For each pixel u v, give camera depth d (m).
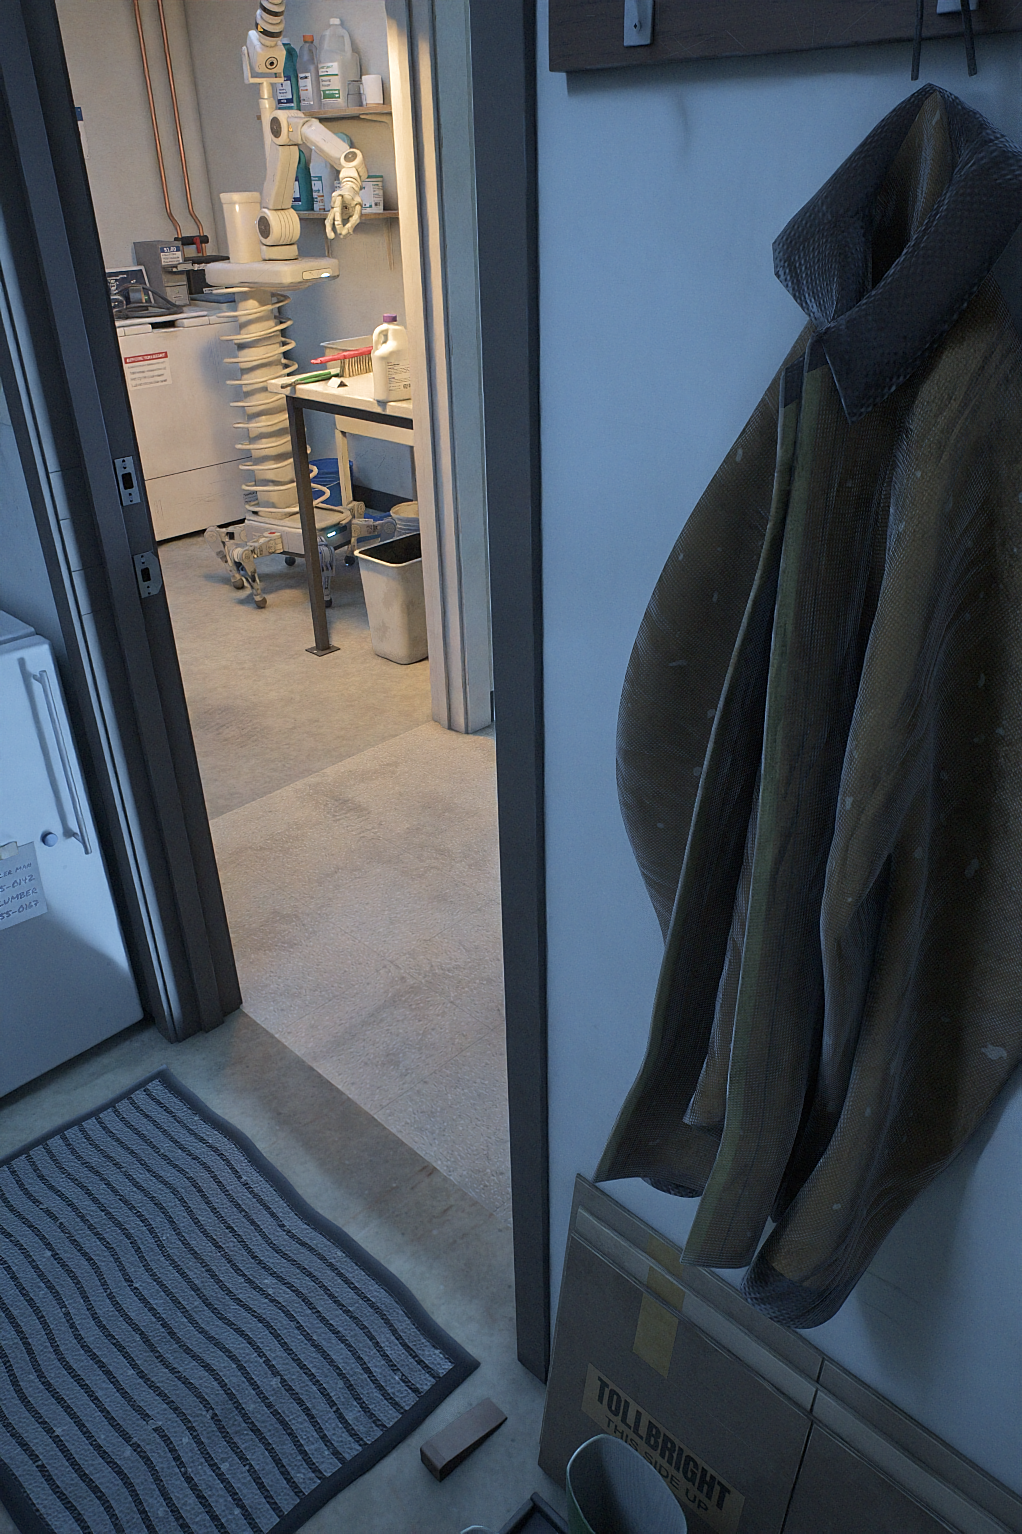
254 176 5.099
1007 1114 0.830
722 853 0.784
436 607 3.123
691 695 0.842
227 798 2.979
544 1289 1.437
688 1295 1.184
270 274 3.738
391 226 4.601
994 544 0.660
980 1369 0.948
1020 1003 0.763
